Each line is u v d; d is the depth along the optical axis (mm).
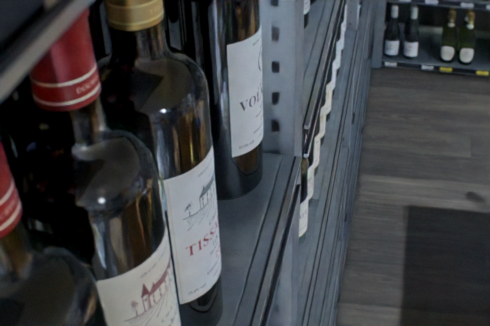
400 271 2577
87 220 317
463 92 3583
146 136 383
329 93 1370
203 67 547
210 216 447
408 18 3719
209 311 491
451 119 3382
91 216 316
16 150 365
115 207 320
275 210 618
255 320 518
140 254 345
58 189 314
